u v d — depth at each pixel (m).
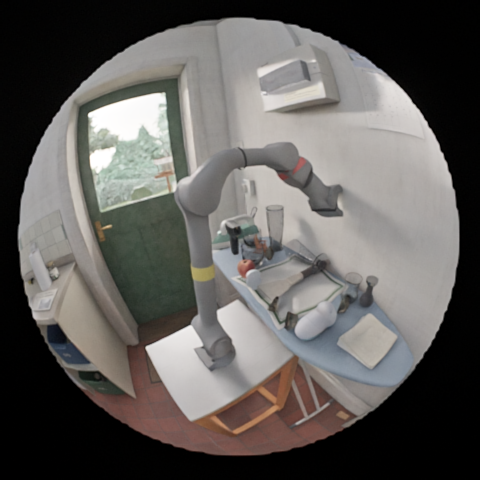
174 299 1.696
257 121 0.890
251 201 1.207
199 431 0.681
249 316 0.642
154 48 0.684
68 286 0.772
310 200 0.567
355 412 0.569
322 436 0.462
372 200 0.498
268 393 0.866
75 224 0.914
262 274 0.747
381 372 0.278
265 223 1.131
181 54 0.814
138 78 0.862
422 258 0.363
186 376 0.436
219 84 1.033
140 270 1.476
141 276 1.495
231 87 0.975
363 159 0.480
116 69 0.644
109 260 1.313
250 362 0.474
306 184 0.483
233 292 1.675
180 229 1.528
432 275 0.324
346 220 0.617
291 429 0.650
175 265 1.608
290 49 0.406
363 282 0.601
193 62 0.870
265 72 0.576
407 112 0.247
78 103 0.699
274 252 0.891
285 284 0.644
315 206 0.570
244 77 0.828
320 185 0.494
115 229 1.271
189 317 1.692
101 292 1.118
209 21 0.565
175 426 0.694
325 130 0.567
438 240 0.296
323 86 0.406
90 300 1.029
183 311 1.769
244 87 0.867
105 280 1.199
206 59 0.907
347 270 0.665
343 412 0.635
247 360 0.481
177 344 0.546
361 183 0.517
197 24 0.604
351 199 0.573
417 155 0.298
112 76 0.656
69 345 0.589
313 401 0.832
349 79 0.372
